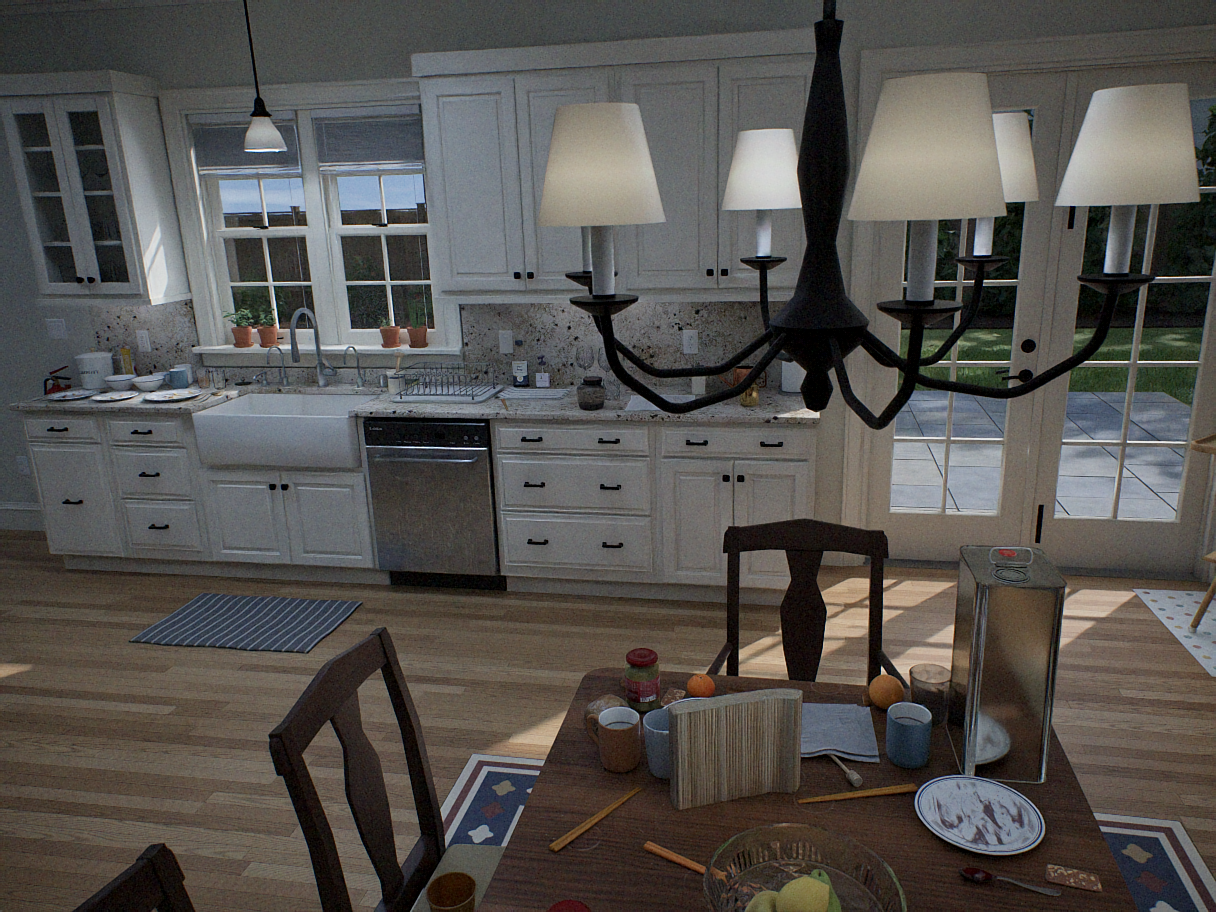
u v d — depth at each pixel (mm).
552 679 3648
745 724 1657
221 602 4441
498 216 4163
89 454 4605
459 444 4189
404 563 4418
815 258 1047
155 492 4594
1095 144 886
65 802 3009
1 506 5557
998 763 1719
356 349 4760
